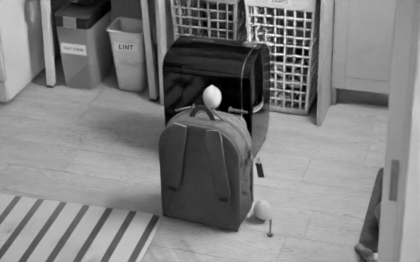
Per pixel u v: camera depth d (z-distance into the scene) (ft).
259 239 11.347
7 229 11.597
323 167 12.684
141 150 13.170
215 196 11.301
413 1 5.235
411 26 5.303
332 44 13.673
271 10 14.527
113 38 14.260
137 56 14.315
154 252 11.178
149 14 13.783
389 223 6.275
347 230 11.460
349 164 12.732
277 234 11.426
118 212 11.851
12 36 14.226
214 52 12.288
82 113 14.119
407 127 5.370
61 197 12.217
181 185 11.419
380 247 6.381
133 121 13.876
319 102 13.447
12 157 13.091
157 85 14.352
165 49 13.979
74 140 13.447
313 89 14.006
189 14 13.604
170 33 14.095
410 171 5.432
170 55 12.334
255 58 12.144
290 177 12.493
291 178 12.472
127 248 11.212
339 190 12.204
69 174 12.684
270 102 14.232
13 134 13.633
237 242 11.307
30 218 11.785
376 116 13.833
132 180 12.521
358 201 11.981
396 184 6.115
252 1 13.208
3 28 13.945
